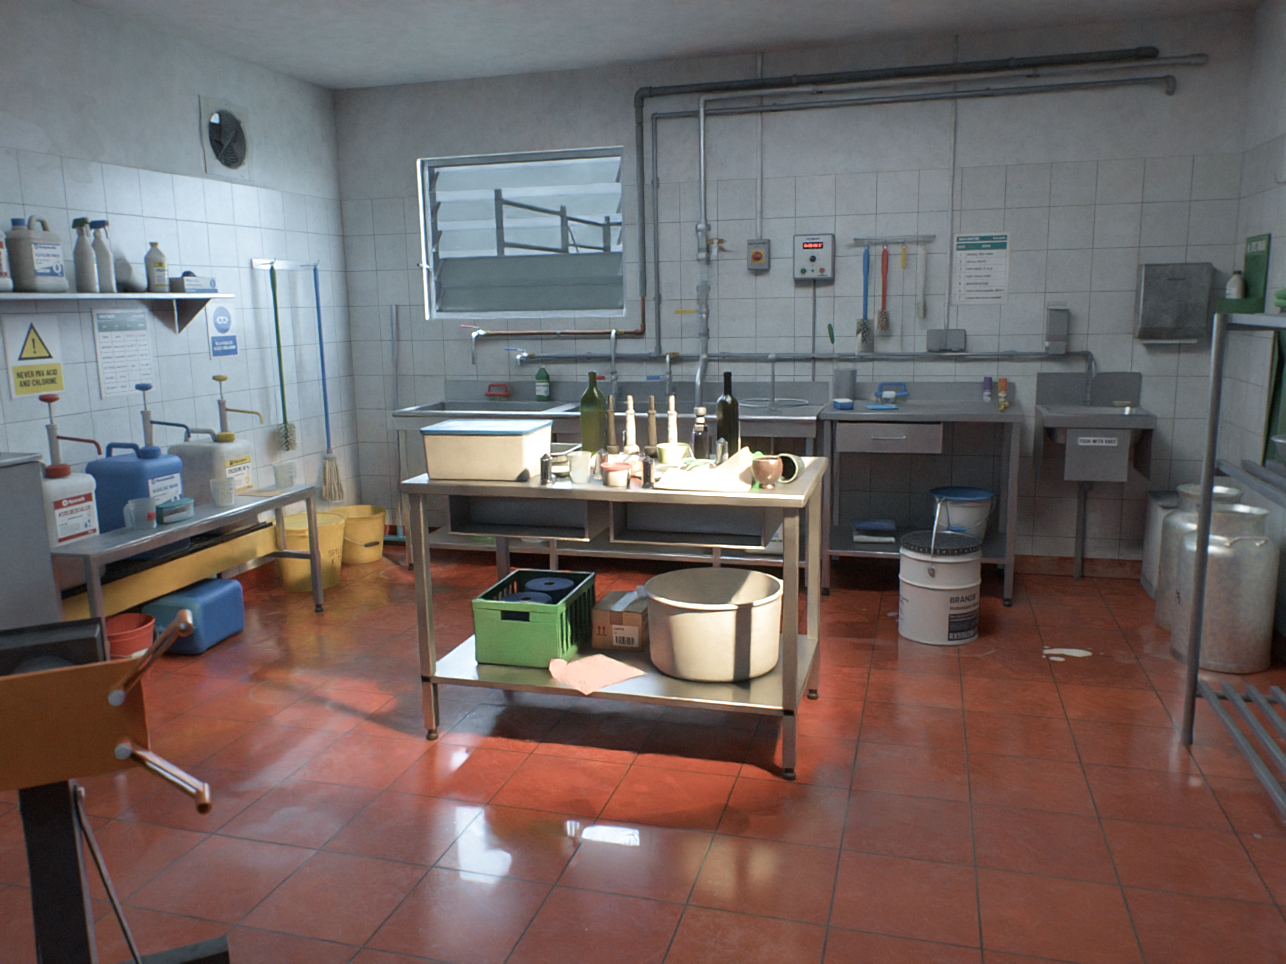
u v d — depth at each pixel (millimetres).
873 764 3034
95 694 1451
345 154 5671
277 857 2588
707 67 5044
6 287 3456
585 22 4357
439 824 2736
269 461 5177
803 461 3014
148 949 2226
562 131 5305
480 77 5376
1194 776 2920
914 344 5005
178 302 4486
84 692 1444
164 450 4461
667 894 2392
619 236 5395
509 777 2998
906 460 5116
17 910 2381
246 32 4407
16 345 3716
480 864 2537
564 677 3176
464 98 5421
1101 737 3187
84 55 3979
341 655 4073
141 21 4207
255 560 5092
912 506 5149
